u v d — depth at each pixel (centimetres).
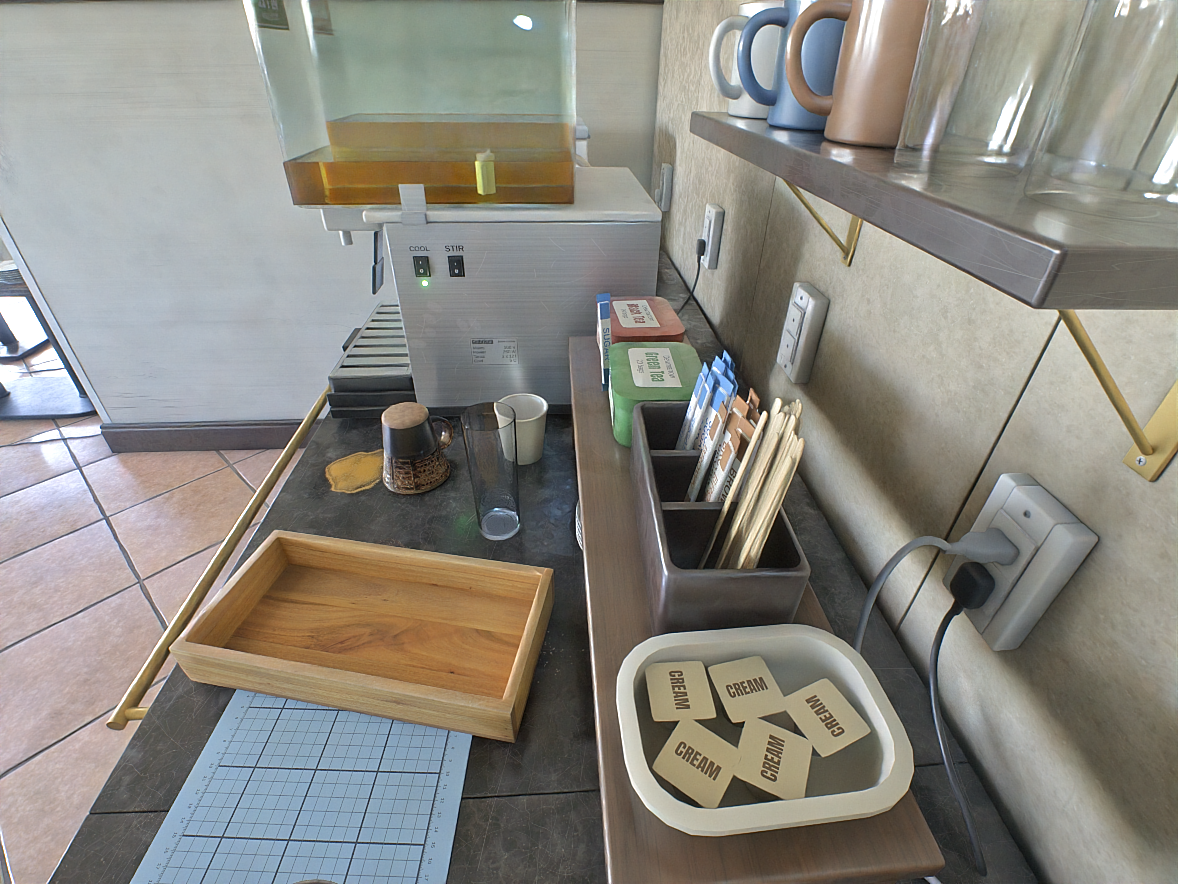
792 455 28.2
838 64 36.5
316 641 52.1
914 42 32.3
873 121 35.2
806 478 77.1
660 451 40.9
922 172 27.8
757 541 31.7
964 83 45.1
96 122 168.9
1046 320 38.3
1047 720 38.7
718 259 115.5
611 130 180.8
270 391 226.6
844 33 35.5
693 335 115.4
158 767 43.6
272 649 51.3
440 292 74.7
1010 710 42.1
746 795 27.3
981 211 20.3
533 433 74.7
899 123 34.7
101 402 224.1
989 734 44.2
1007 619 39.7
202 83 165.4
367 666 50.1
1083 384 35.6
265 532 65.9
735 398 39.1
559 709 48.6
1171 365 30.2
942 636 45.1
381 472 75.8
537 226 70.7
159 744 45.1
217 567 66.4
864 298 61.4
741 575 30.5
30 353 314.4
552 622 56.1
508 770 44.2
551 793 43.0
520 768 44.4
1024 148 39.0
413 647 51.8
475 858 39.2
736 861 25.1
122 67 161.4
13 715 140.3
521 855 39.4
